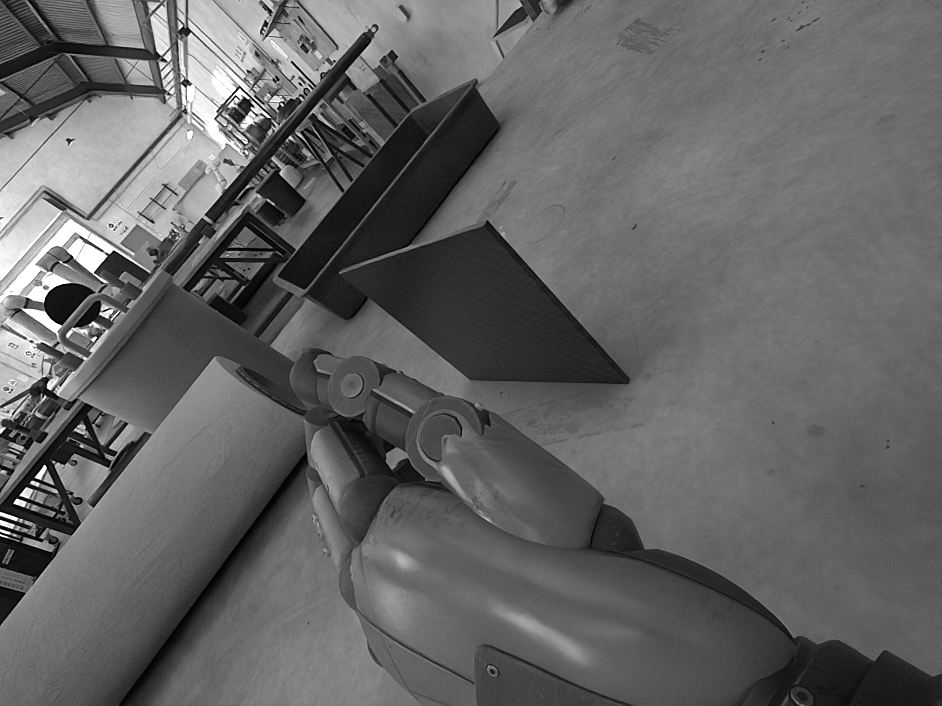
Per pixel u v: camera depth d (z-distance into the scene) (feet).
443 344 1.212
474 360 1.218
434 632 0.369
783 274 0.901
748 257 0.976
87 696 1.408
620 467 0.894
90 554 1.413
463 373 1.330
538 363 1.079
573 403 1.060
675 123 1.427
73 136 56.297
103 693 1.440
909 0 1.089
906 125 0.909
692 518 0.759
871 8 1.157
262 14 21.812
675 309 1.024
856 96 1.031
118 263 16.614
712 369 0.886
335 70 12.896
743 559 0.682
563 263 1.391
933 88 0.916
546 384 1.150
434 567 0.363
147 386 1.790
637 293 1.125
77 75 48.012
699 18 1.711
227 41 27.663
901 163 0.871
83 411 10.037
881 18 1.115
